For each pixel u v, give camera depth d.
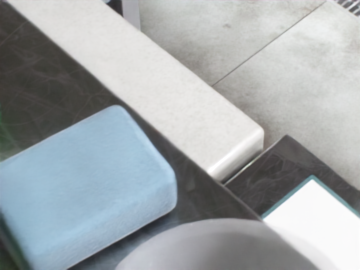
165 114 1.205
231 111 1.204
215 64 2.410
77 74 0.581
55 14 1.321
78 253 0.487
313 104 2.320
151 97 1.223
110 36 1.291
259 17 2.508
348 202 1.127
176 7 2.539
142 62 1.260
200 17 2.514
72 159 0.499
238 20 2.503
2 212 0.480
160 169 0.493
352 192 1.135
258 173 1.157
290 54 2.423
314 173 1.154
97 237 0.487
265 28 2.482
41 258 0.470
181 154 0.541
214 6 2.537
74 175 0.492
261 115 2.304
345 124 2.279
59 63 0.587
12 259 0.502
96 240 0.488
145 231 0.511
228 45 2.449
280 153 1.174
